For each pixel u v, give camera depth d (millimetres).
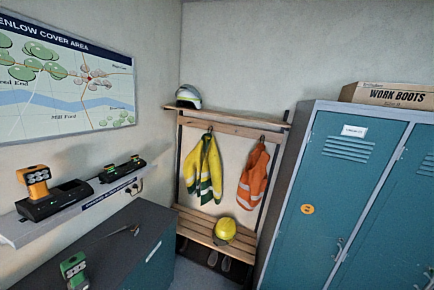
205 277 1509
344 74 1059
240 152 1455
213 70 1342
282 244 993
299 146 844
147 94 1129
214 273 1553
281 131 1260
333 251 896
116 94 894
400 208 734
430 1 857
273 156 1358
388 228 773
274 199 1252
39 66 580
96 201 715
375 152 710
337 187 801
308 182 842
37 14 554
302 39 1085
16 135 562
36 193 581
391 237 779
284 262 1025
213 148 1329
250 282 1517
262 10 1118
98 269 737
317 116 749
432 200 687
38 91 592
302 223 914
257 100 1287
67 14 629
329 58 1064
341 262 899
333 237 875
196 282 1459
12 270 635
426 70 929
